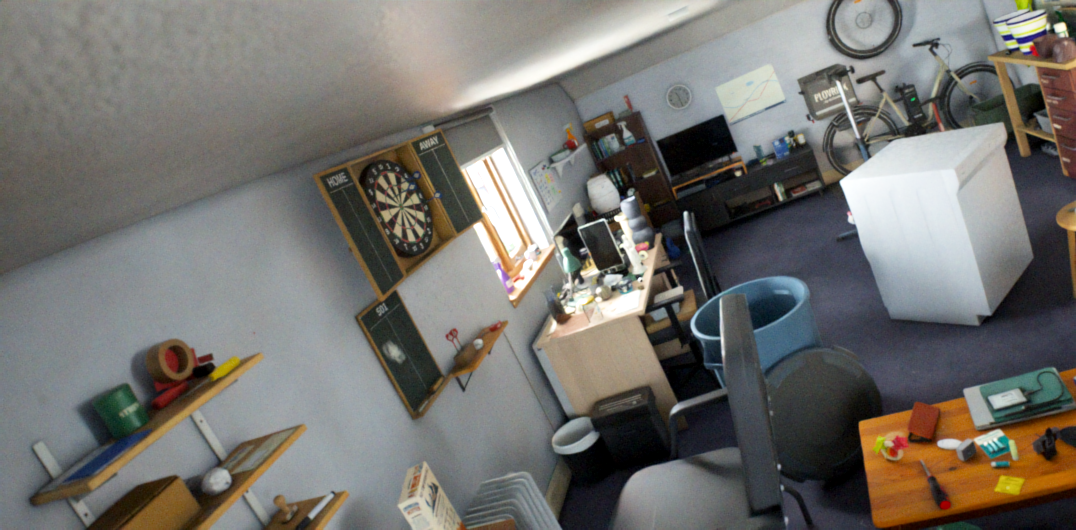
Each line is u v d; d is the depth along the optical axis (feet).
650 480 7.544
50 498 3.514
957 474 5.947
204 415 5.152
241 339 5.830
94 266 4.679
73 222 3.501
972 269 9.836
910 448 6.582
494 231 12.759
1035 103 16.035
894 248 10.835
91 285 4.601
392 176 9.071
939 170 9.527
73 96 1.555
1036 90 16.670
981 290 9.872
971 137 10.295
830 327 12.257
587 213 17.807
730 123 20.906
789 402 8.392
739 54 20.255
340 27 2.250
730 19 19.546
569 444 11.073
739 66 20.359
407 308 8.533
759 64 20.248
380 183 8.722
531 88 16.546
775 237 18.301
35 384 3.924
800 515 8.043
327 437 6.380
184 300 5.387
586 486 10.651
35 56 1.201
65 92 1.496
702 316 9.804
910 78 19.655
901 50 19.464
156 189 3.924
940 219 9.893
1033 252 11.506
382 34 2.678
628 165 21.094
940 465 6.161
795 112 20.497
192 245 5.676
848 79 18.253
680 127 21.197
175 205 5.389
